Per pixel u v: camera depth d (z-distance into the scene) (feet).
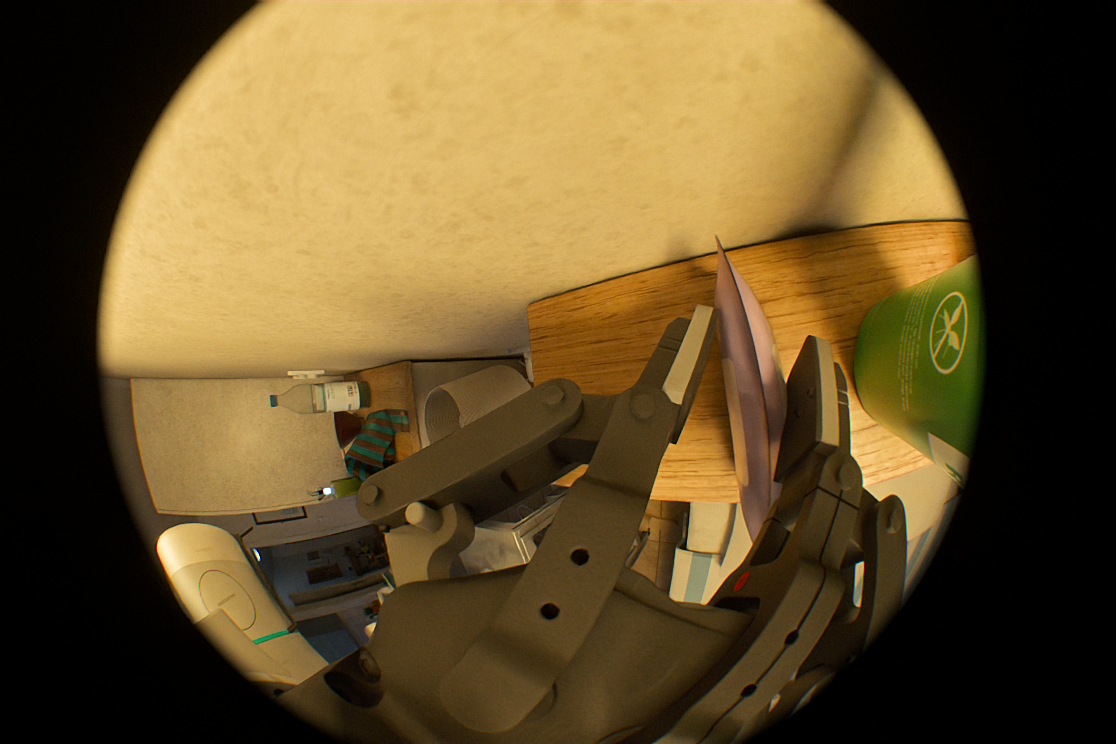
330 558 9.422
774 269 0.280
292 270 0.252
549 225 0.282
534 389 0.200
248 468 1.936
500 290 0.506
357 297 0.414
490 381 1.555
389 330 0.740
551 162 0.180
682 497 0.358
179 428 1.058
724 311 0.217
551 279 0.473
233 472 1.706
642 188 0.216
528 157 0.172
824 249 0.223
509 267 0.396
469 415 1.331
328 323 0.543
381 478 0.164
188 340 0.322
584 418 0.189
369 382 2.358
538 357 0.550
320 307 0.419
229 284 0.209
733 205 0.229
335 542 10.985
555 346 0.523
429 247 0.294
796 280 0.259
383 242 0.258
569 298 0.503
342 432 2.189
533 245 0.330
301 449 2.710
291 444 2.600
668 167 0.182
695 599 1.310
